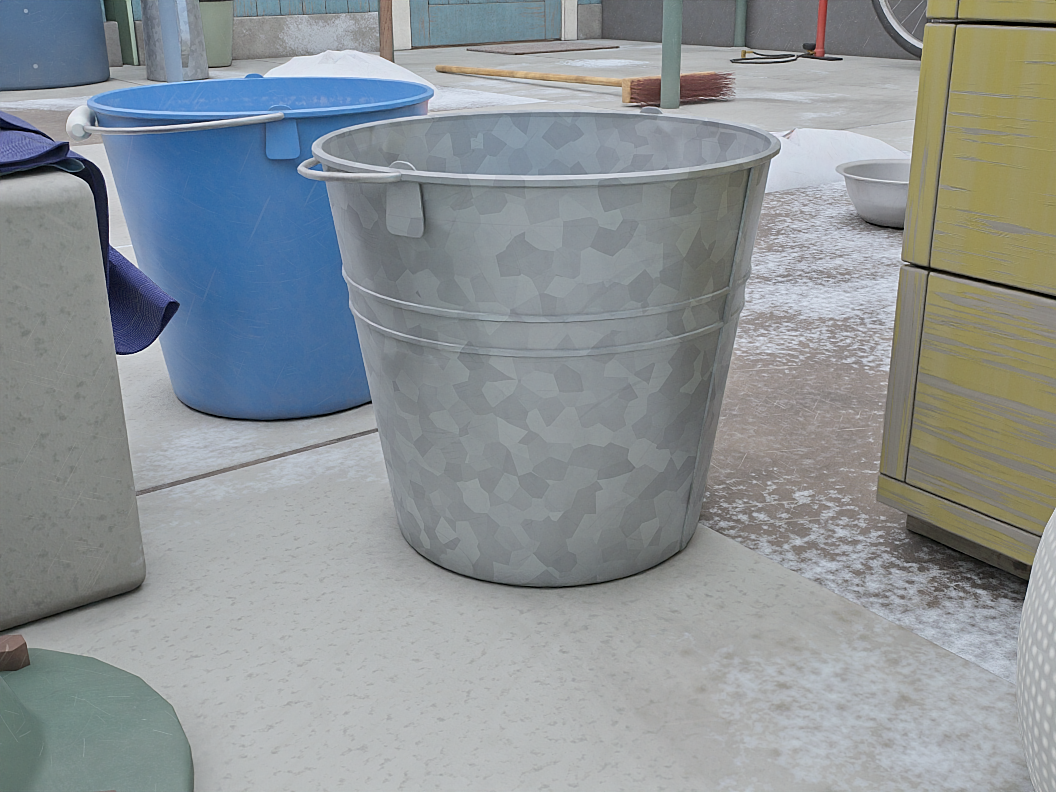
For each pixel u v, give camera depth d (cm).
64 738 52.2
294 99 109.5
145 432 94.1
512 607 67.9
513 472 65.9
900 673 61.3
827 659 62.6
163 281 92.6
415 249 61.6
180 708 59.0
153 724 54.4
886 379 104.6
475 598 68.9
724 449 90.0
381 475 85.6
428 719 57.9
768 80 362.2
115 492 66.9
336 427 94.7
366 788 53.1
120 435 66.3
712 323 66.0
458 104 310.3
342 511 80.0
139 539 68.9
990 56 61.0
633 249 60.2
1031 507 64.8
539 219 58.6
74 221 61.4
